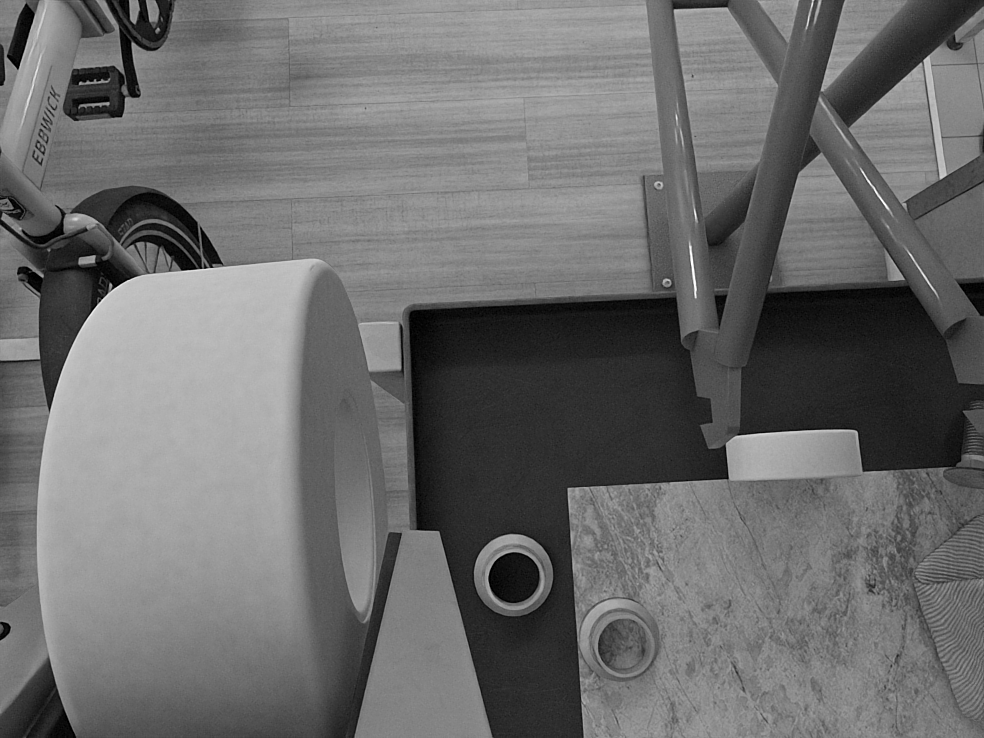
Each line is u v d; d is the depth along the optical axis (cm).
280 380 7.1
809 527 43.2
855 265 134.9
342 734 7.5
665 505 43.2
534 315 44.6
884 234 38.9
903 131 138.7
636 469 43.5
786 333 44.9
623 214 135.4
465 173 135.8
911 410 44.4
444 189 135.3
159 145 135.3
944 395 44.5
